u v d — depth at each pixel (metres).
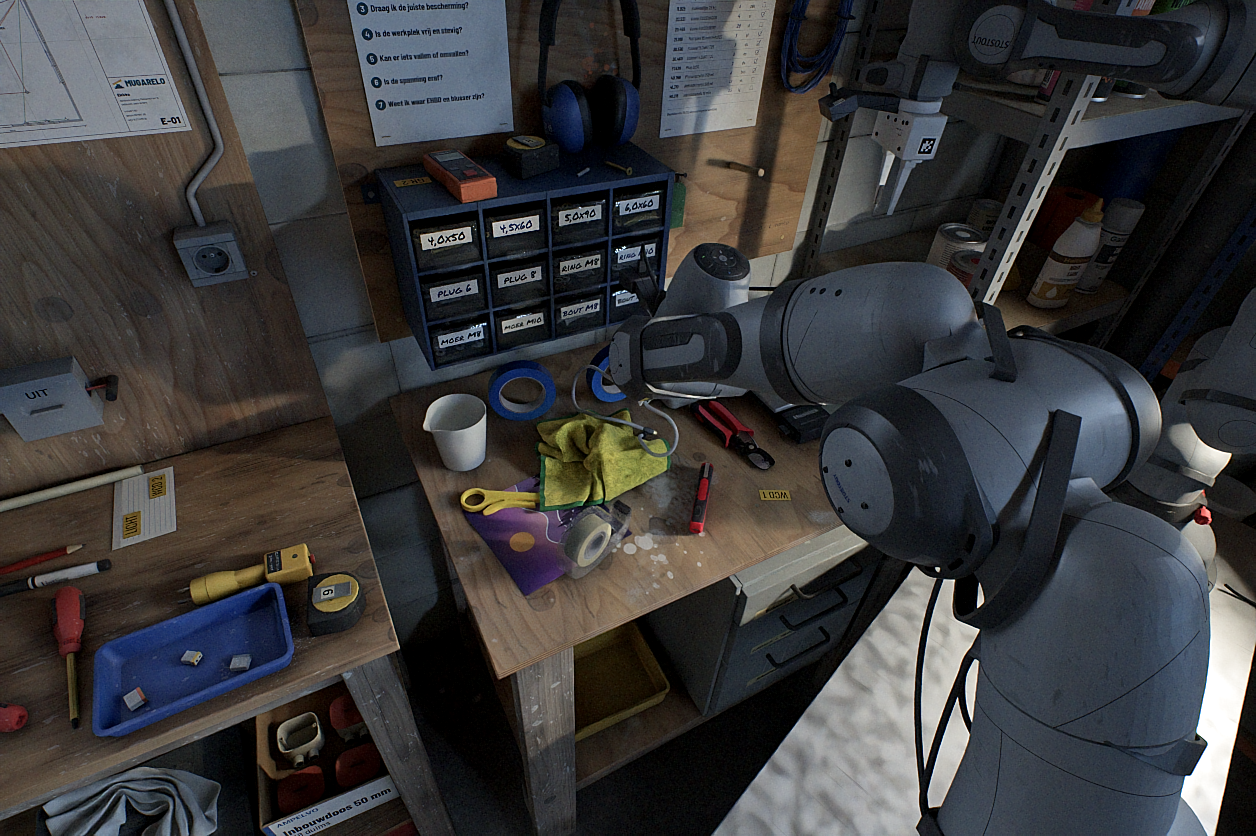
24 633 0.830
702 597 1.237
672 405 1.215
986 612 0.370
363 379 1.184
